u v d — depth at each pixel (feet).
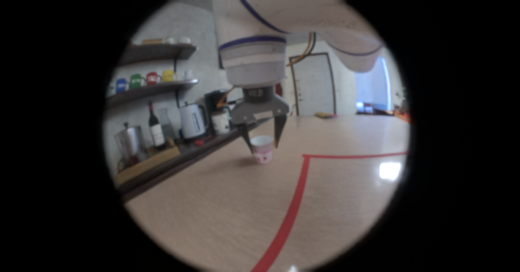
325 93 6.551
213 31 2.640
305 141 1.171
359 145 0.743
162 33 1.140
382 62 2.403
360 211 0.198
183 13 1.297
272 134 1.613
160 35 1.122
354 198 0.296
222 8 0.172
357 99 5.206
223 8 0.171
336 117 1.976
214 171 0.839
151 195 0.416
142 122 1.347
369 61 0.181
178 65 1.970
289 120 2.379
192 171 0.839
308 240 0.204
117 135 0.451
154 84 1.156
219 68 3.247
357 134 0.978
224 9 0.173
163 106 1.819
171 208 0.376
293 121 2.230
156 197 0.419
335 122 1.664
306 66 6.646
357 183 0.376
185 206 0.428
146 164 0.713
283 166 0.800
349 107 5.708
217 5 0.175
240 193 0.576
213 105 2.771
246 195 0.556
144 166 0.682
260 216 0.396
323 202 0.379
